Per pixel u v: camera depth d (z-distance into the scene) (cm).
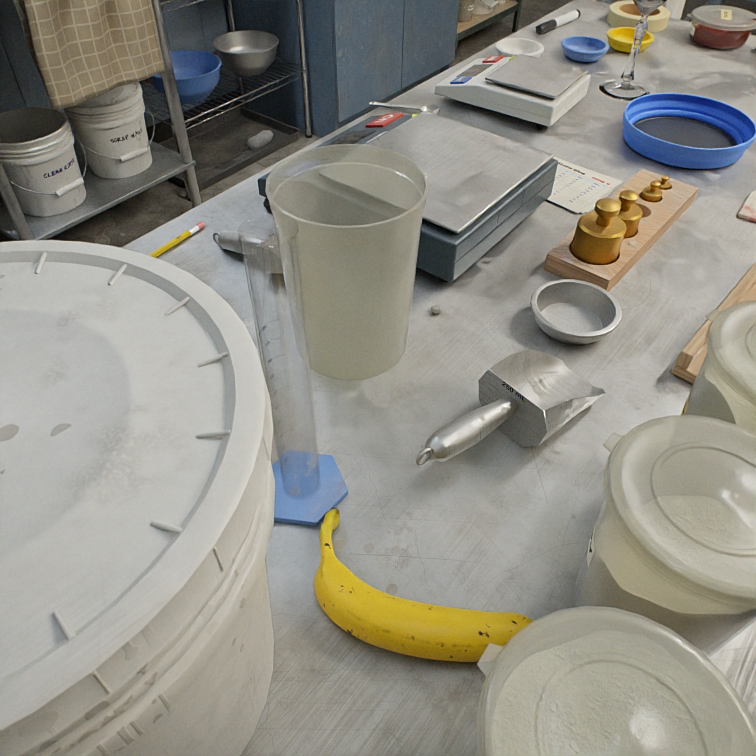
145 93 264.6
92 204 206.7
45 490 23.3
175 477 23.8
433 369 62.4
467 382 61.3
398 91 313.0
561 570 48.1
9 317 29.8
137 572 21.2
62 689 18.4
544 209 82.4
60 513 22.6
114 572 21.2
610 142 95.2
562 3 421.2
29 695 18.2
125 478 23.7
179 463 24.2
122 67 180.8
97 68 173.5
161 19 193.7
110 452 24.4
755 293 69.0
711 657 43.8
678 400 59.9
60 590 20.7
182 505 23.0
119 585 20.9
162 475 23.8
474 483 53.3
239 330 28.8
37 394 26.6
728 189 86.2
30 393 26.6
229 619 25.8
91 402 26.3
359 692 42.0
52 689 18.3
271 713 41.1
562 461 55.0
